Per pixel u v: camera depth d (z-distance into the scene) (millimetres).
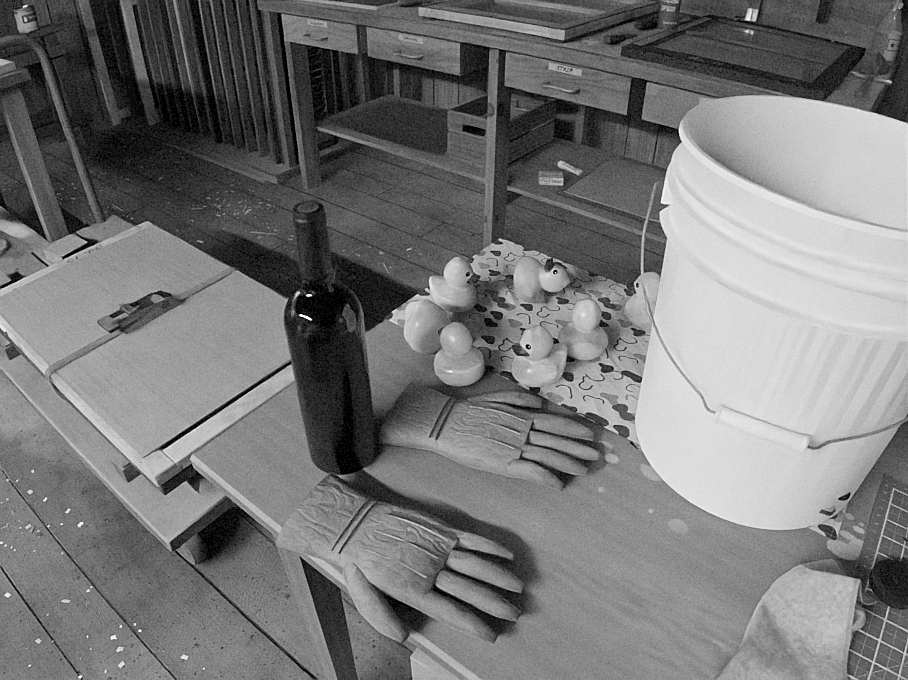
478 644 549
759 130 658
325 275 569
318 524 613
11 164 3360
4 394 1883
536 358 784
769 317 501
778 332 502
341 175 3132
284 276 2413
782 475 585
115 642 1283
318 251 552
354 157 3311
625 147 2855
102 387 1274
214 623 1331
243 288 1561
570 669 530
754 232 473
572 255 2542
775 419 549
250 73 2943
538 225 2737
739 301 515
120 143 3543
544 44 1838
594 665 533
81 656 1252
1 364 1493
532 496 679
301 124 2813
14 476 1629
